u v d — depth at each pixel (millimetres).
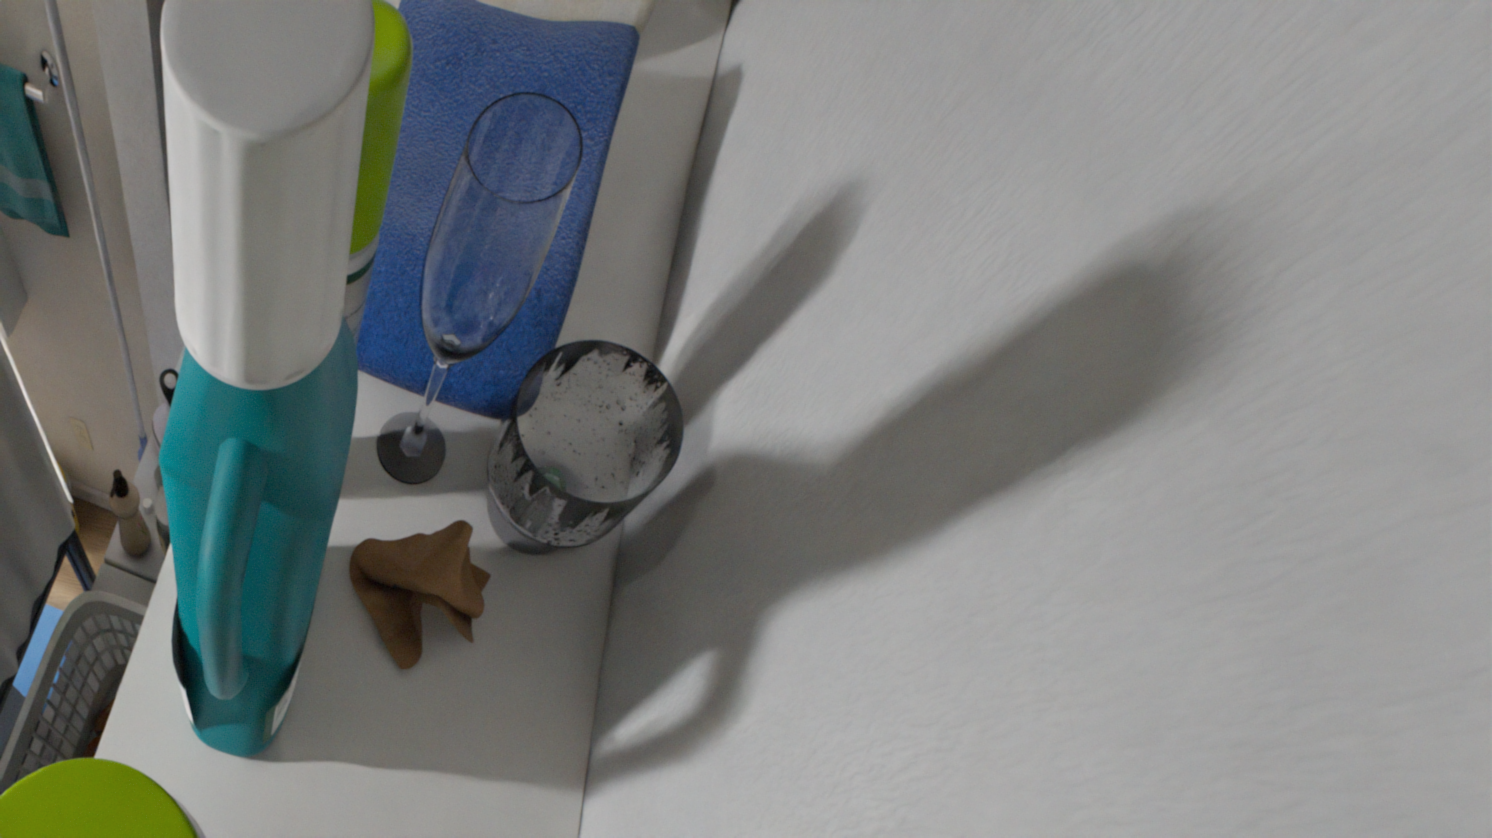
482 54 444
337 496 222
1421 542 147
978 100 273
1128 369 193
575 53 436
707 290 419
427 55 449
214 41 125
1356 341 164
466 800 374
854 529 248
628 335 468
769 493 298
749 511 307
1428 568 145
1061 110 240
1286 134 188
